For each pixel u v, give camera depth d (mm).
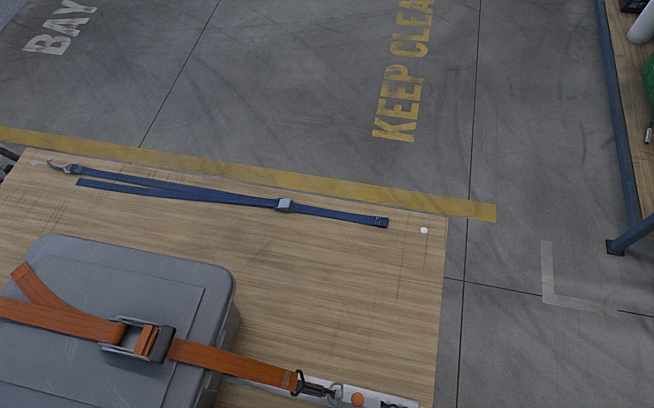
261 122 2310
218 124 2319
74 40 2751
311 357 920
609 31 2281
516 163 2090
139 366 706
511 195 2000
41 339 737
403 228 1066
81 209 1145
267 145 2227
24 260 822
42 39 2773
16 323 754
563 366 1611
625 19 2314
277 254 1048
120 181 1184
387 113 2296
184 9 2859
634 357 1615
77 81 2552
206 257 1053
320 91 2406
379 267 1017
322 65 2513
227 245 1067
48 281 792
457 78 2403
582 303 1727
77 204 1154
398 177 2083
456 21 2653
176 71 2552
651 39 2225
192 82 2496
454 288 1786
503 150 2134
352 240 1057
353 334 940
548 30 2568
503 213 1954
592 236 1874
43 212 1146
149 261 807
